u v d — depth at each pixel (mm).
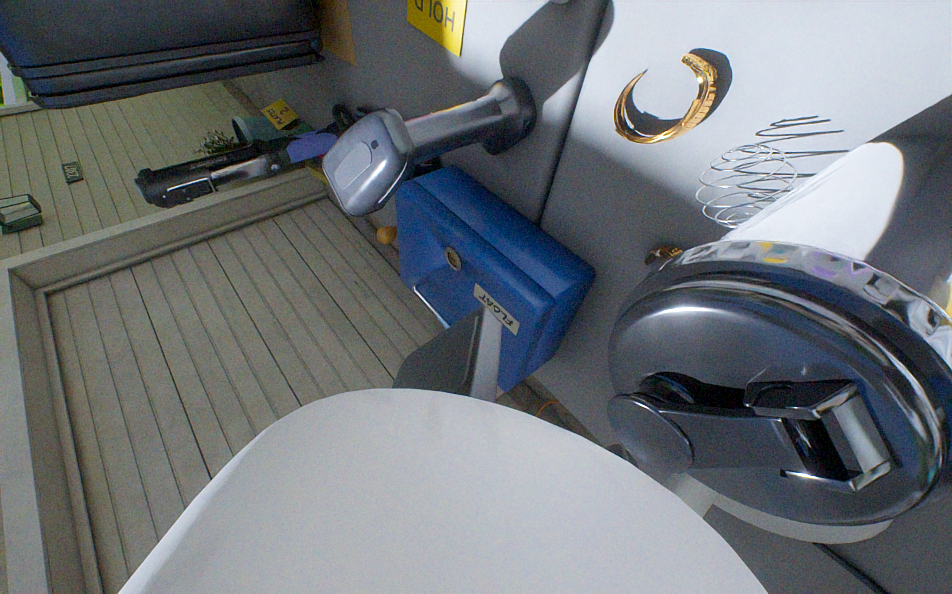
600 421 510
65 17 389
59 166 3111
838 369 87
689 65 240
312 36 535
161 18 432
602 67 294
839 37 194
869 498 94
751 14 215
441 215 429
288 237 3107
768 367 98
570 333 475
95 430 2040
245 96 4196
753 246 108
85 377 2226
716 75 237
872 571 309
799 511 110
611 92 298
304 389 2275
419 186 462
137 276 2729
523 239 413
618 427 134
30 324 2263
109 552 1708
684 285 112
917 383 82
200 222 2937
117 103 3862
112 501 1839
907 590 294
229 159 574
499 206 448
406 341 2548
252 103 4104
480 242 404
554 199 394
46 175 3021
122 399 2155
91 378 2219
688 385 119
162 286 2696
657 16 251
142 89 453
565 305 390
